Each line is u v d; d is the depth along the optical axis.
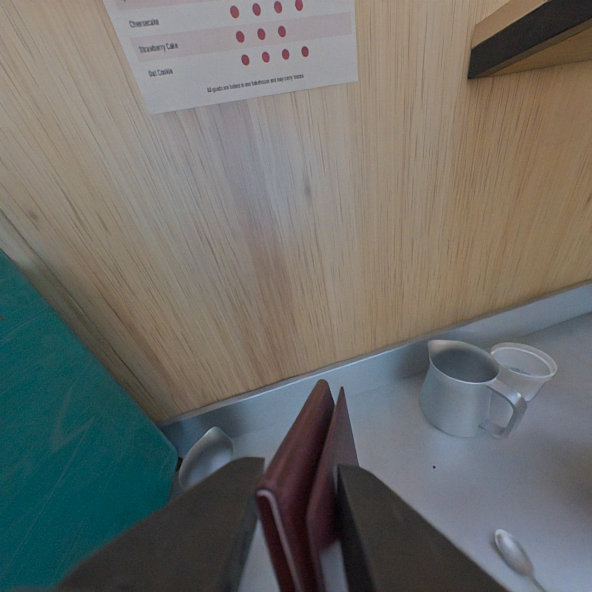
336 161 0.261
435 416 0.354
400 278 0.359
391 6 0.213
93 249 0.242
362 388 0.436
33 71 0.179
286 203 0.268
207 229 0.260
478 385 0.292
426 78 0.246
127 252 0.251
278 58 0.208
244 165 0.241
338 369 0.396
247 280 0.299
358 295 0.354
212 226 0.260
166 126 0.212
